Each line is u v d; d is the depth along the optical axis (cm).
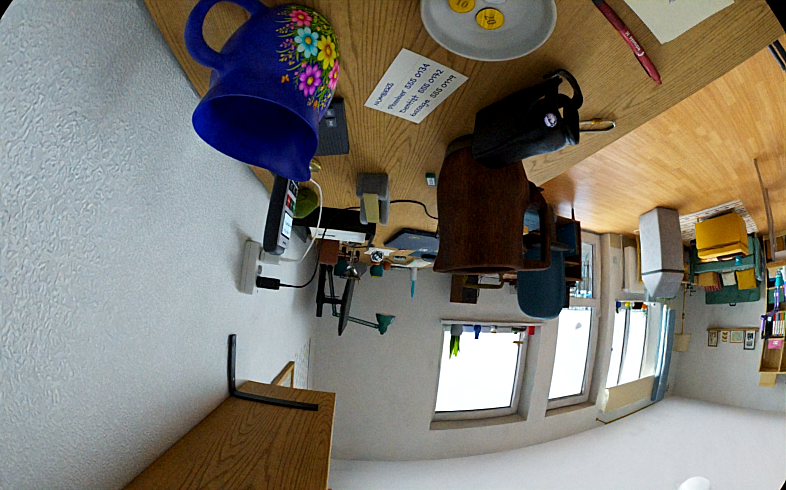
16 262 6.5
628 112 21.5
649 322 312.1
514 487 169.1
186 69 21.6
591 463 178.4
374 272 200.8
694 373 249.1
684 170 116.4
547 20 13.4
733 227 120.9
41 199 8.7
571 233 235.4
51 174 9.4
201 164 34.7
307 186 59.9
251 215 60.0
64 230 11.9
